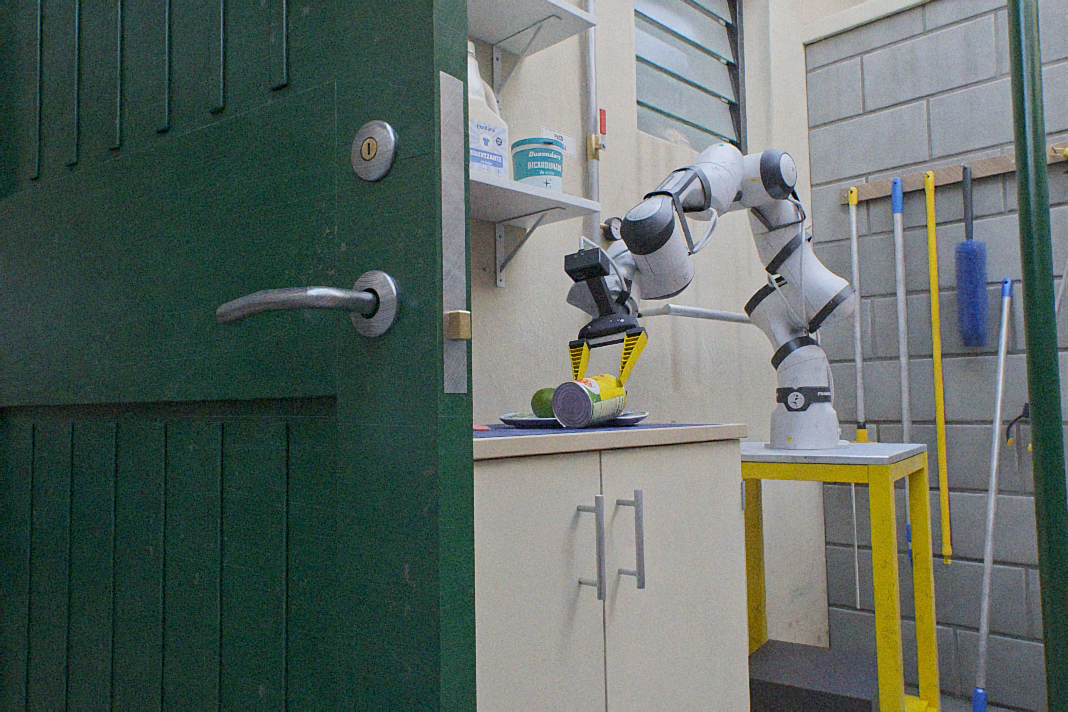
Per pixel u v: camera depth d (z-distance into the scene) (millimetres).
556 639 1075
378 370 612
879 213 2691
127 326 822
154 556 801
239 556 731
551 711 1060
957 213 2520
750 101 2766
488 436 1029
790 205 1774
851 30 2780
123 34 886
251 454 727
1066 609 1175
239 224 721
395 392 601
